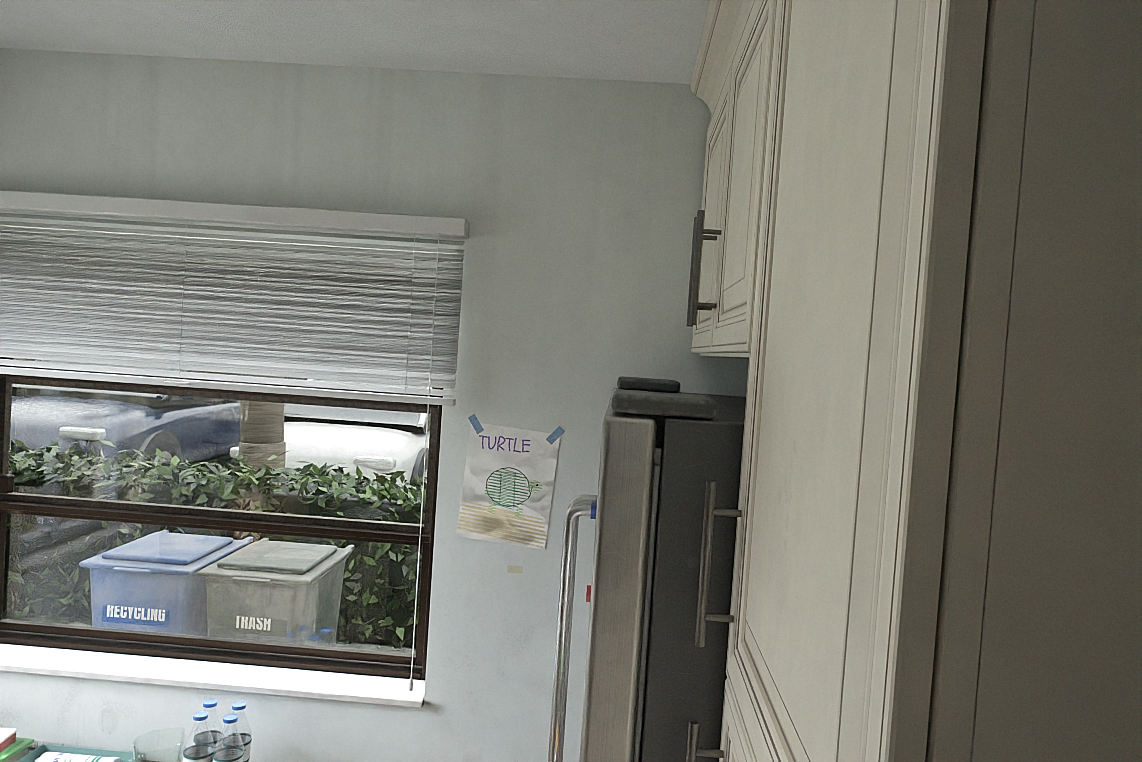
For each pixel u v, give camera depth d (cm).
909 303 45.1
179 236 207.8
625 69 187.2
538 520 199.0
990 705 42.8
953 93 42.5
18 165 202.7
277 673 210.7
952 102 42.6
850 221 59.8
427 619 212.5
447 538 200.4
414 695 203.2
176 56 199.4
